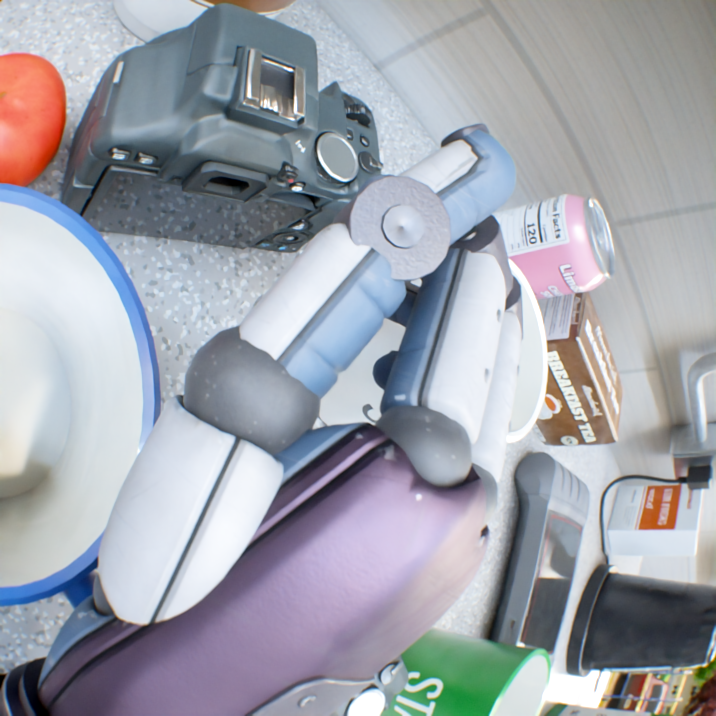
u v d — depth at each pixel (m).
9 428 0.125
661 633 0.410
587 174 0.312
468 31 0.253
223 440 0.052
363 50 0.295
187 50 0.111
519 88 0.277
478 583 0.330
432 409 0.060
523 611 0.313
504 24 0.238
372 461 0.054
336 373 0.062
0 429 0.122
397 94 0.321
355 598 0.050
